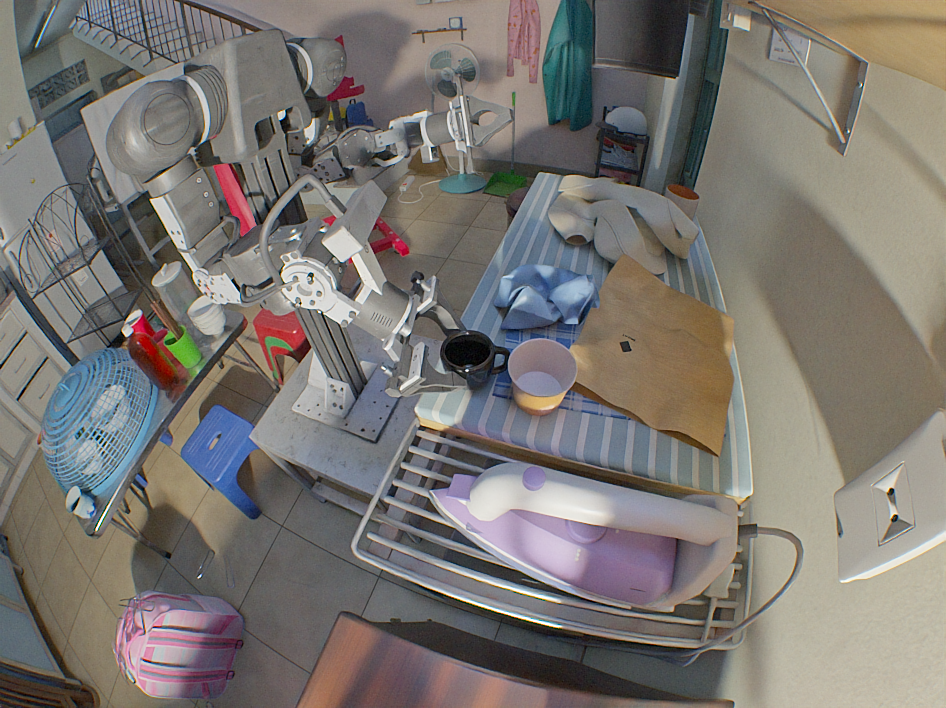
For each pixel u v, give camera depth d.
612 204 0.565
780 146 0.362
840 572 0.135
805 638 0.154
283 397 0.868
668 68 0.469
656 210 0.569
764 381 0.387
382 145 0.546
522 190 1.294
